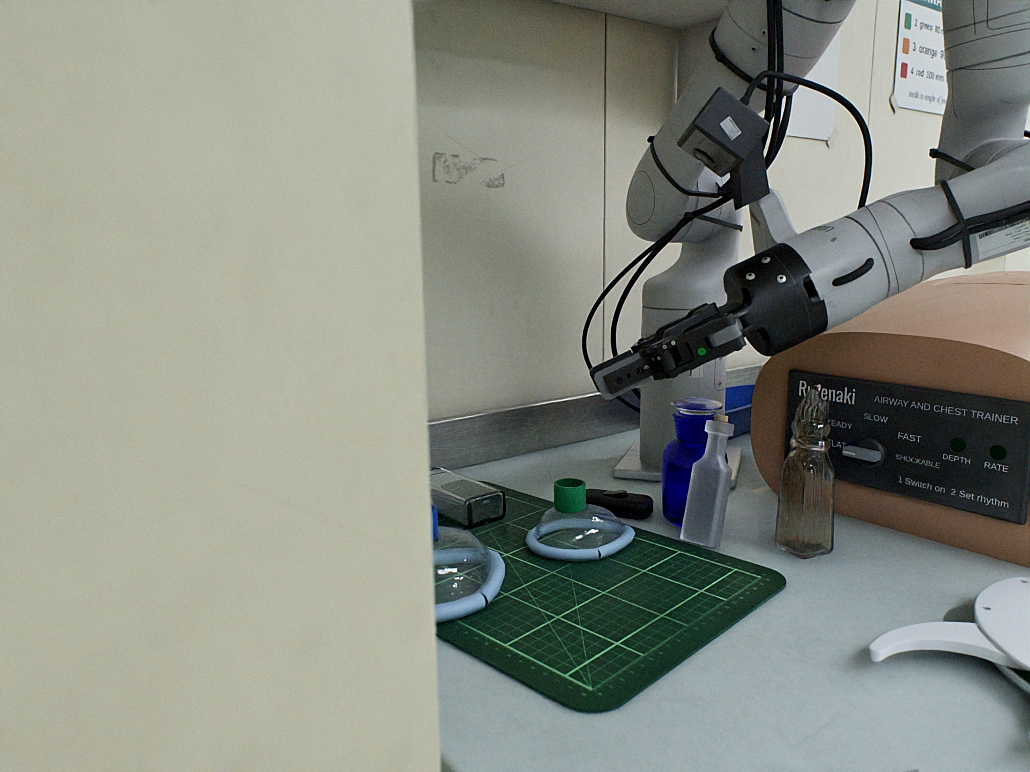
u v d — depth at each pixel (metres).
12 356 0.188
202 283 0.212
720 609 0.523
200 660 0.227
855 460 0.680
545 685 0.437
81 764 0.211
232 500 0.226
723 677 0.448
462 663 0.466
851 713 0.412
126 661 0.215
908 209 0.541
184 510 0.218
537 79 0.871
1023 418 0.571
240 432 0.224
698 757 0.379
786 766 0.372
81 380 0.198
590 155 0.935
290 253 0.226
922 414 0.629
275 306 0.225
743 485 0.792
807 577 0.577
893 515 0.666
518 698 0.430
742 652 0.474
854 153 1.277
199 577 0.223
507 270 0.885
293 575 0.241
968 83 0.531
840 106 1.234
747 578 0.570
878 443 0.655
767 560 0.608
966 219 0.521
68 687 0.207
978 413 0.595
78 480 0.201
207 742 0.232
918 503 0.648
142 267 0.202
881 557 0.611
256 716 0.241
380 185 0.240
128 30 0.193
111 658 0.212
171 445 0.213
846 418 0.682
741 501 0.744
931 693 0.429
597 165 0.944
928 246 0.526
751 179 0.557
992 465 0.592
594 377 0.559
